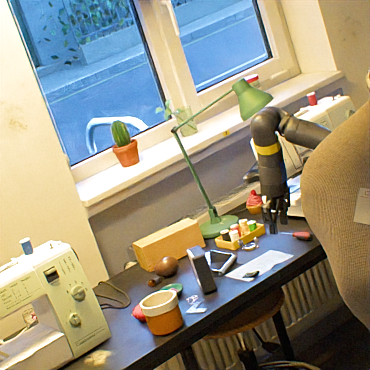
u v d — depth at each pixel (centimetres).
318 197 121.3
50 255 255.0
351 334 383.1
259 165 262.7
